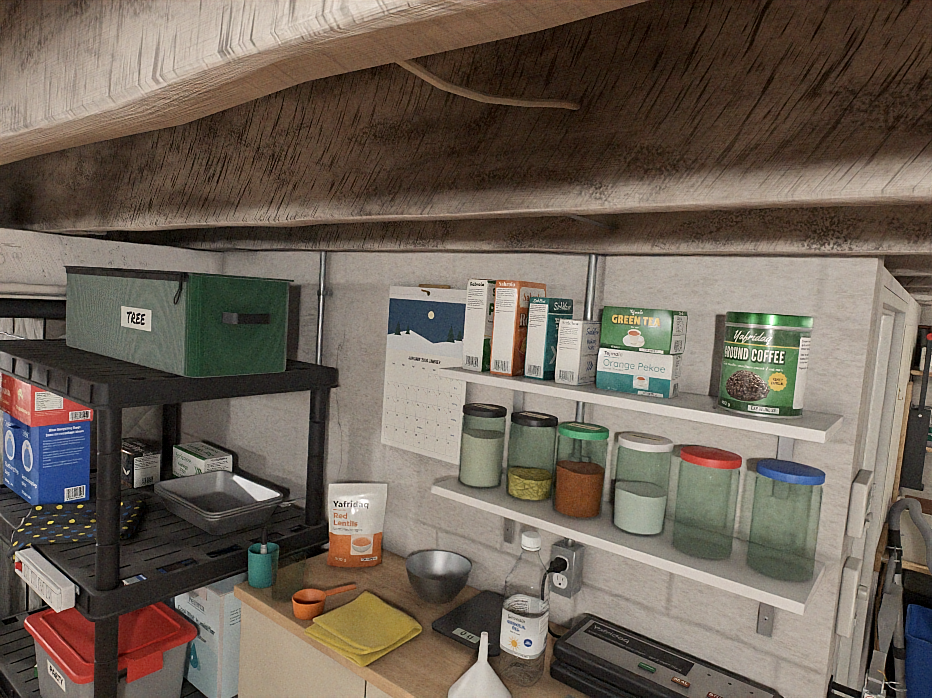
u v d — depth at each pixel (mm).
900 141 500
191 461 1910
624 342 1108
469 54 772
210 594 1565
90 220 1505
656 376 1076
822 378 1035
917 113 492
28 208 1771
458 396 1492
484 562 1493
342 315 1791
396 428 1626
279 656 1369
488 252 1459
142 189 1324
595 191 668
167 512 1705
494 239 1309
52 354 1563
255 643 1427
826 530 1038
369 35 265
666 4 615
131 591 1286
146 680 1454
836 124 529
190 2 316
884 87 506
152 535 1546
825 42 532
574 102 668
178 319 1347
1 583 2401
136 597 1295
